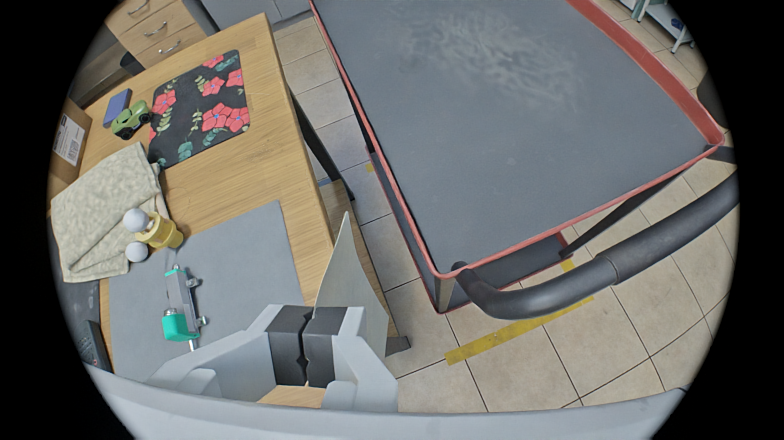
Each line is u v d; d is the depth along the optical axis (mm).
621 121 399
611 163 376
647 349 922
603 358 940
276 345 77
